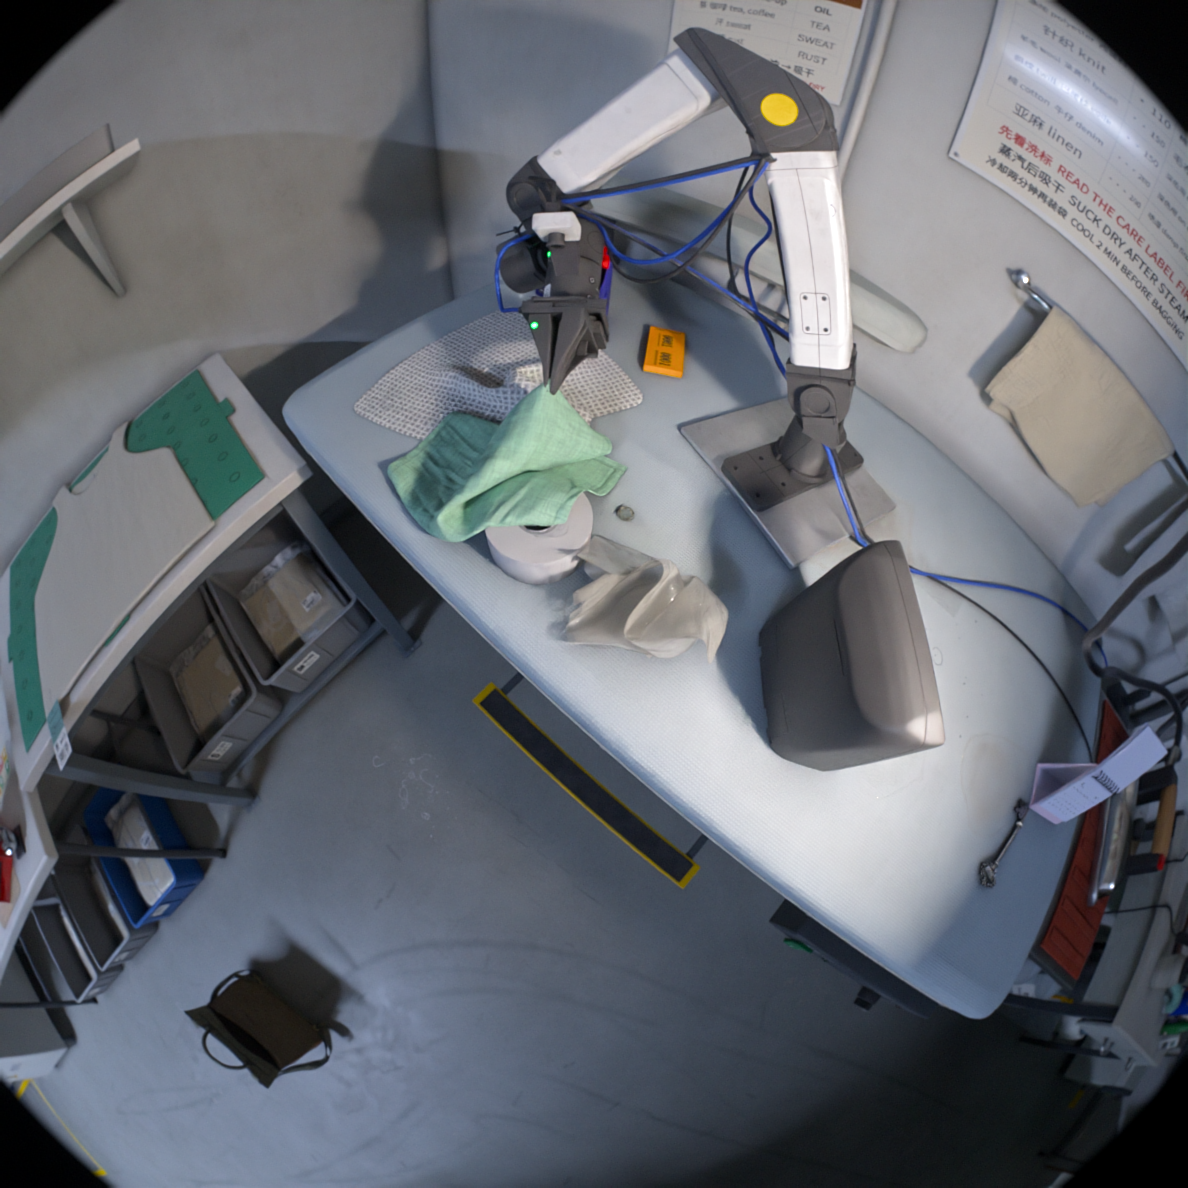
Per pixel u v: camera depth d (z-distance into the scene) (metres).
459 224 0.945
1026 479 0.485
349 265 0.870
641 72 0.403
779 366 0.410
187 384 0.675
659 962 0.950
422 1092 0.703
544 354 0.372
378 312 1.048
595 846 1.089
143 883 0.767
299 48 0.299
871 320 0.441
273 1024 0.654
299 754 1.125
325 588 1.148
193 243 0.513
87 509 0.524
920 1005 0.300
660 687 0.372
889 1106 0.616
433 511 0.423
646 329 0.599
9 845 0.250
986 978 0.236
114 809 0.882
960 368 0.473
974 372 0.458
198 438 0.602
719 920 1.005
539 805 1.129
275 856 0.983
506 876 1.039
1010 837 0.303
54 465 0.510
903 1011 0.817
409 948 0.923
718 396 0.539
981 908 0.276
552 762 1.043
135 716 1.064
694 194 0.560
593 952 0.959
